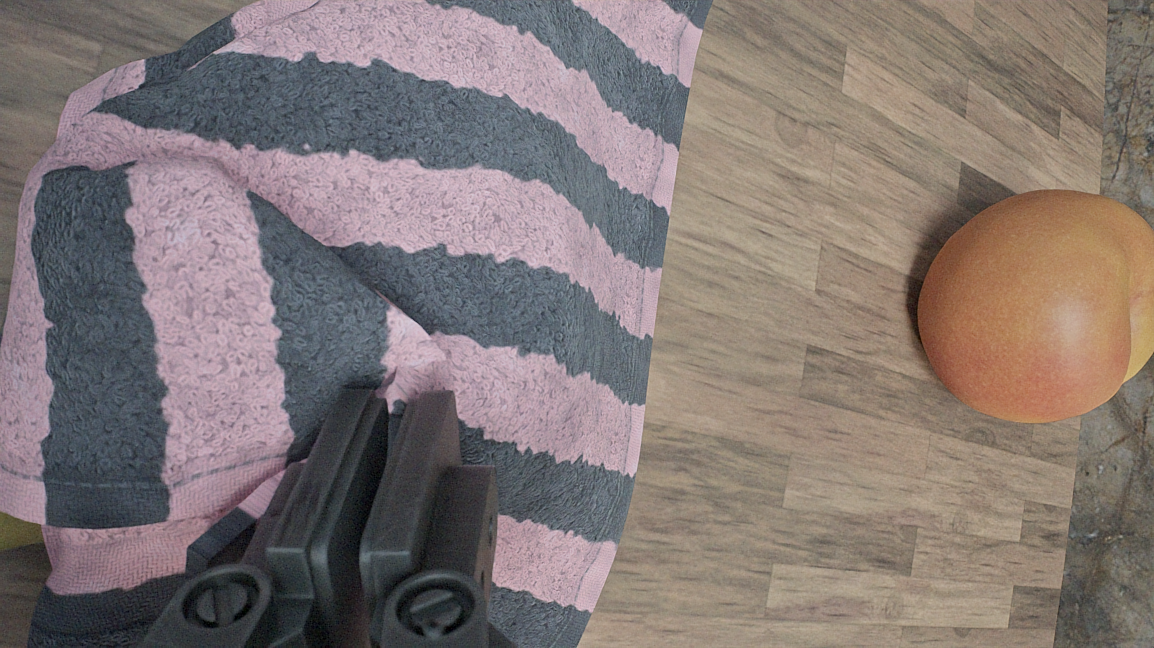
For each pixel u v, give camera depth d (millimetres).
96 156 142
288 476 128
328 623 110
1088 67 390
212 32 175
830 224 288
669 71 245
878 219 301
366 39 171
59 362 133
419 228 170
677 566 250
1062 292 248
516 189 179
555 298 180
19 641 162
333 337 141
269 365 139
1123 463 353
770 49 276
